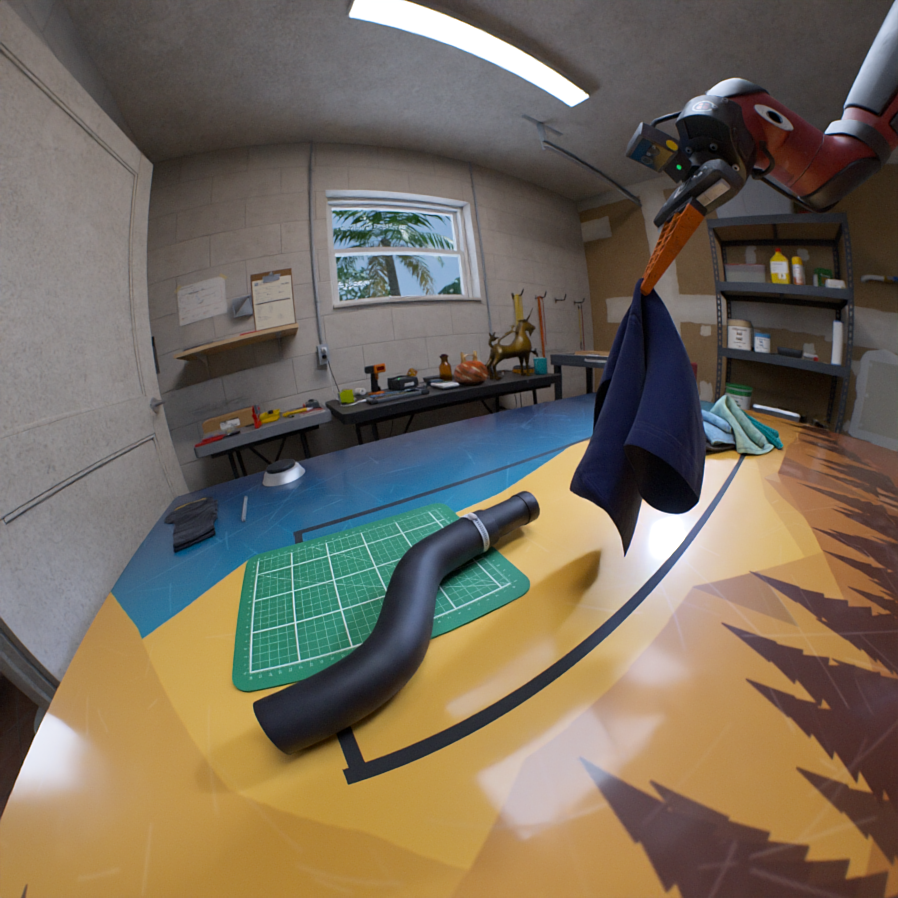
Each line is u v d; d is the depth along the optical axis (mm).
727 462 445
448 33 389
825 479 294
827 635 97
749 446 449
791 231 710
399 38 412
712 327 1592
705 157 125
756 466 406
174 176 690
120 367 551
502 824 80
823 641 96
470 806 93
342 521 426
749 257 1116
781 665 105
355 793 99
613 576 264
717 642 154
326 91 643
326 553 348
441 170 1465
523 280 2047
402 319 1685
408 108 891
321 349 1434
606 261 2171
